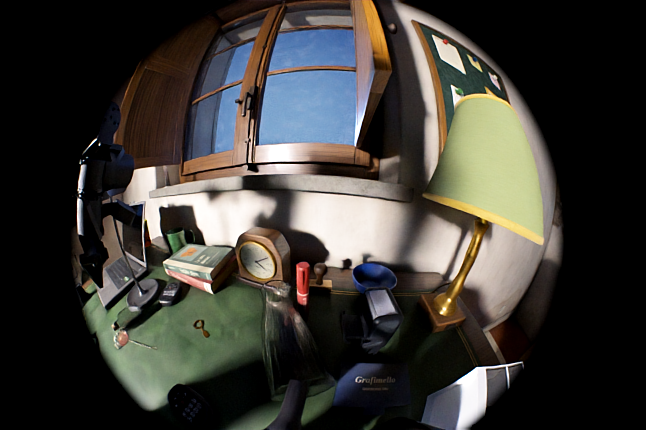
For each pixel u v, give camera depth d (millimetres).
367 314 171
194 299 251
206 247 386
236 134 483
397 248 412
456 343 154
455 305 201
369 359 176
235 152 513
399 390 105
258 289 328
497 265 365
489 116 58
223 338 188
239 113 446
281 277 305
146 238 400
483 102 56
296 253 459
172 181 570
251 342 196
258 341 201
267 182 362
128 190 501
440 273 423
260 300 296
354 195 377
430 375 117
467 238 361
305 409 100
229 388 107
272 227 438
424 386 103
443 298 224
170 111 321
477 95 58
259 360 167
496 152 67
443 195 151
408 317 252
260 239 283
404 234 394
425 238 388
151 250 388
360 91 251
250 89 378
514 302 427
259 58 318
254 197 412
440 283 347
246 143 481
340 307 294
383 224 393
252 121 451
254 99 405
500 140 57
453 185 134
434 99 227
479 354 101
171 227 514
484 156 84
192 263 299
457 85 162
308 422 80
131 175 101
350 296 327
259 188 371
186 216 474
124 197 540
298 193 393
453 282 210
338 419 84
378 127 451
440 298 232
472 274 405
